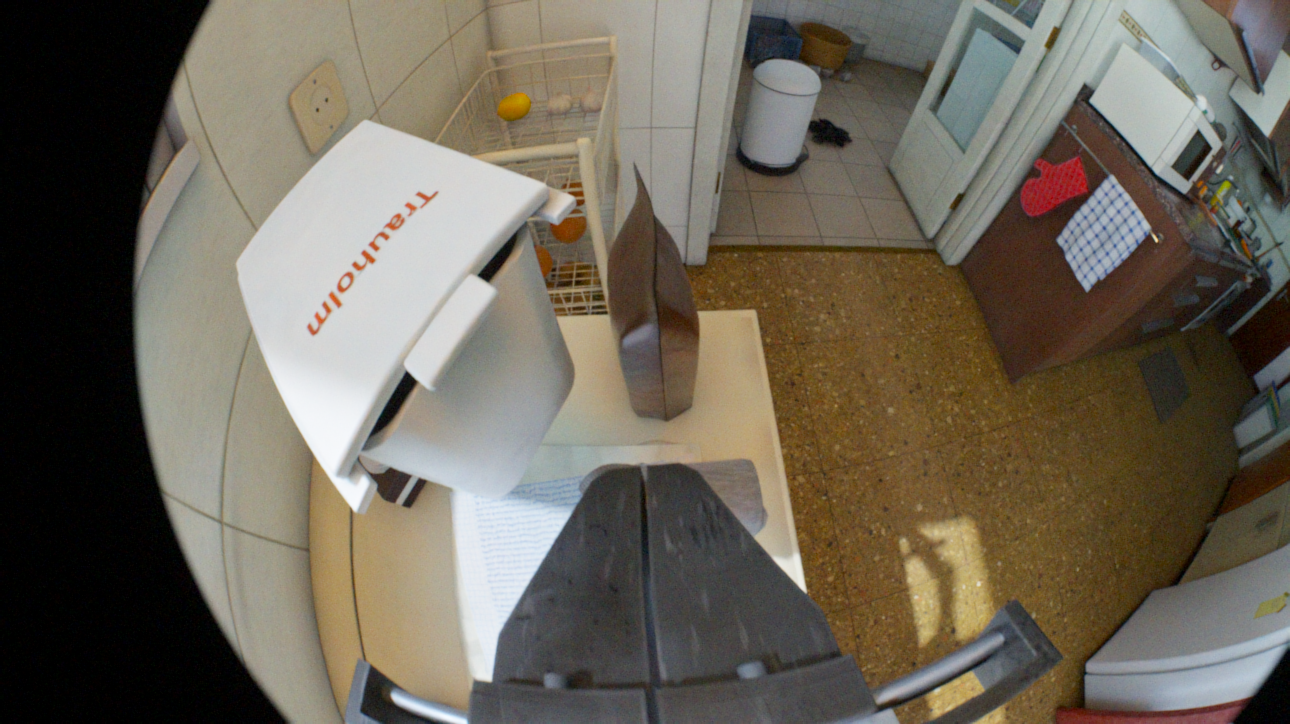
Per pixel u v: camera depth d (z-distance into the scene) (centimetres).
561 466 27.3
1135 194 75.4
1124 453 121.9
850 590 86.2
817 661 5.4
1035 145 106.2
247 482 8.7
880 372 125.2
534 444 15.1
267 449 12.7
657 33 69.8
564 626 5.7
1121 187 75.8
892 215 170.5
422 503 22.1
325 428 5.0
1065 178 94.1
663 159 98.8
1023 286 125.7
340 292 6.8
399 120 35.8
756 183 164.9
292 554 11.3
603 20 64.3
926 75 293.0
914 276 152.0
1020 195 115.6
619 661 5.2
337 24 16.6
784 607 6.7
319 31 14.2
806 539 93.1
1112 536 98.9
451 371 8.5
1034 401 129.3
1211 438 137.6
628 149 93.9
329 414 5.2
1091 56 74.6
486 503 24.0
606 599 6.6
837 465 106.0
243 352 11.5
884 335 133.5
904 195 181.4
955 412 121.4
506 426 12.3
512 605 20.0
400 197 9.0
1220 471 123.1
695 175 103.8
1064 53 81.4
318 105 18.3
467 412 9.6
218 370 7.9
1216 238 73.9
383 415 11.7
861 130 209.5
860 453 109.0
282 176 15.7
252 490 9.1
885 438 112.8
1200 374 170.0
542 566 7.2
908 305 143.0
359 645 11.4
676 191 108.9
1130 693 38.4
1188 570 75.7
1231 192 136.6
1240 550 49.3
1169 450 126.6
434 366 6.8
